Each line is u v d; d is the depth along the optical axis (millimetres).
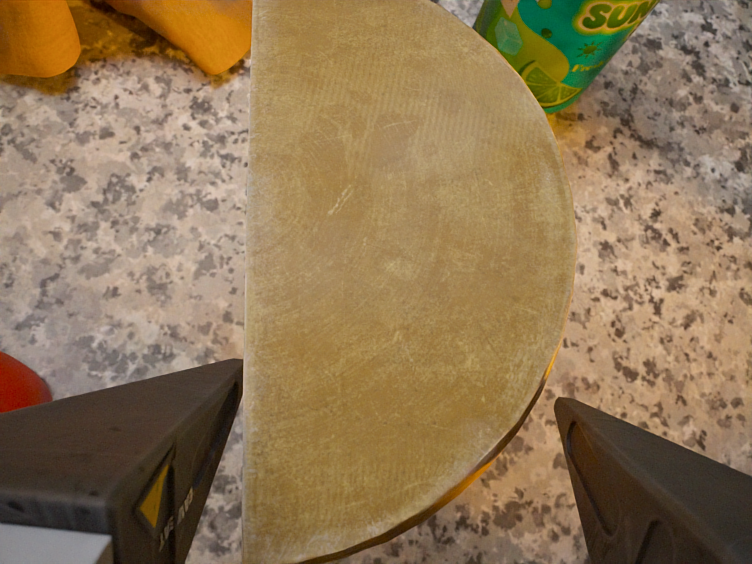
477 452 98
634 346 262
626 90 304
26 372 184
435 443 98
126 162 245
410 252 109
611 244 275
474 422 100
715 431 257
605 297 266
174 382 96
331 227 111
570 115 293
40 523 57
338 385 101
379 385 101
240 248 242
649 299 270
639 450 90
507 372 103
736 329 274
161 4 232
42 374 215
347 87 122
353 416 99
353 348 103
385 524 94
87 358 220
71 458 63
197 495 87
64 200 235
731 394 263
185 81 260
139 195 241
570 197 115
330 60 125
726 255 285
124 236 235
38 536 56
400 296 106
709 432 256
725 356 268
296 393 100
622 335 262
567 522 234
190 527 86
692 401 259
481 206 113
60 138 242
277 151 116
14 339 217
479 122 120
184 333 229
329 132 118
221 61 253
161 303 230
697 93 312
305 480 95
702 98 312
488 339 105
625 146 293
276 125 119
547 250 111
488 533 227
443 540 223
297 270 107
